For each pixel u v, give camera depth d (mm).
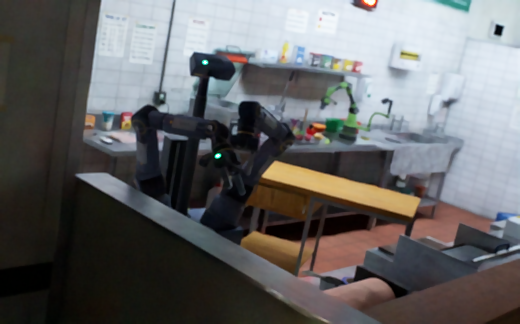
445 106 8303
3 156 1945
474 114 8134
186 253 1766
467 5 7947
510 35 9027
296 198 3728
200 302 1731
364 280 2201
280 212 3772
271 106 5435
